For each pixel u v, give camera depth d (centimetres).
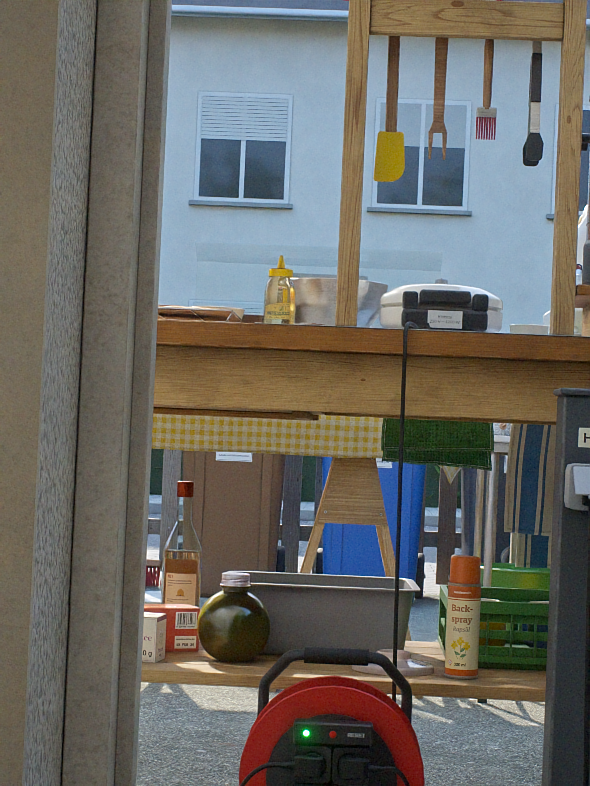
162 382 288.4
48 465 103.3
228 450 462.3
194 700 445.2
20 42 100.2
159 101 116.7
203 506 716.7
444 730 416.0
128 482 116.2
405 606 310.3
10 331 99.8
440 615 331.6
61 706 111.9
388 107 289.3
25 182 100.0
